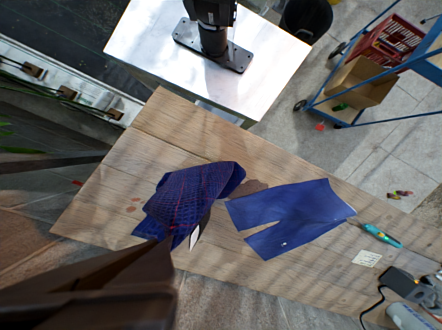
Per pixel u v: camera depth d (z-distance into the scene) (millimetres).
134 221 312
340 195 357
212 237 341
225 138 297
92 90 634
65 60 917
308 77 1106
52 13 864
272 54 297
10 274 232
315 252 385
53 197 407
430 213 1530
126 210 305
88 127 1011
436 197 1494
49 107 962
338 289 423
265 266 376
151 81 389
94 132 1022
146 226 91
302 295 412
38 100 947
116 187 293
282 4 959
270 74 305
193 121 283
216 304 329
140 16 260
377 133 1268
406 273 412
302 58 305
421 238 418
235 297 366
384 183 1386
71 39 899
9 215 313
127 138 277
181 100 273
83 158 417
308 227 355
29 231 302
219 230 340
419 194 1461
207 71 291
